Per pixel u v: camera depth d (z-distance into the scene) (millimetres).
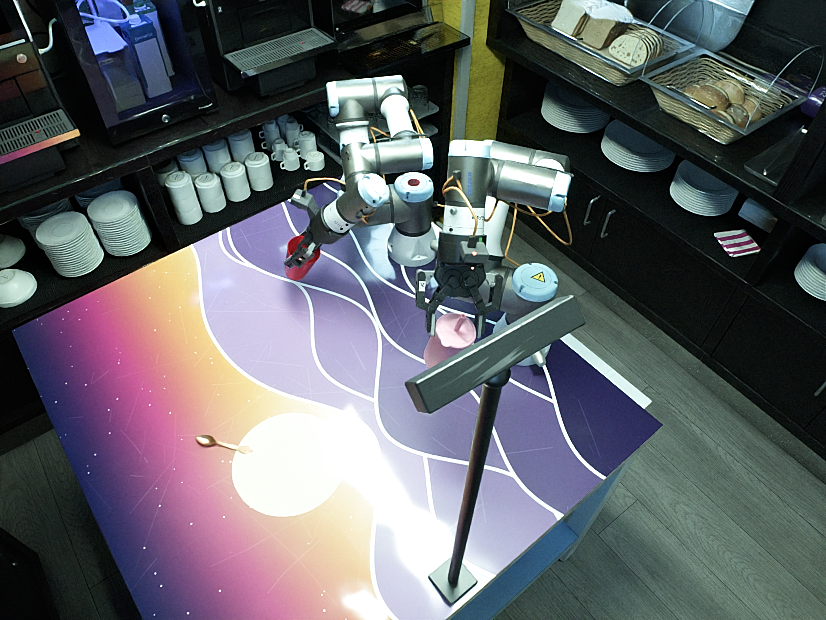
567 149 2203
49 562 1757
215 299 1406
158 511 1071
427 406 466
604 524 1845
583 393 1239
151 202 1695
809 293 1716
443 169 2393
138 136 1648
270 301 1402
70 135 1432
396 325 1356
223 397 1230
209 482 1109
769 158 1576
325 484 1108
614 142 2104
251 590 984
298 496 1093
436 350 973
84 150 1607
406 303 1399
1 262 1790
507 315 1240
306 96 1789
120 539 1037
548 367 1281
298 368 1278
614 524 1845
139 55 1558
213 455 1145
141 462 1134
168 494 1093
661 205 1997
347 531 1051
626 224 2067
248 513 1071
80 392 1235
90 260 1770
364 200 1135
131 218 1743
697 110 1599
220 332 1341
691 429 2062
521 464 1135
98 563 1759
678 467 1969
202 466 1130
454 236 902
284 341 1325
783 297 1728
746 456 1993
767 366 1847
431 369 487
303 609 966
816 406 1762
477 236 903
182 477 1115
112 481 1108
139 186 1755
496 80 2227
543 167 973
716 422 2080
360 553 1026
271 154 2127
